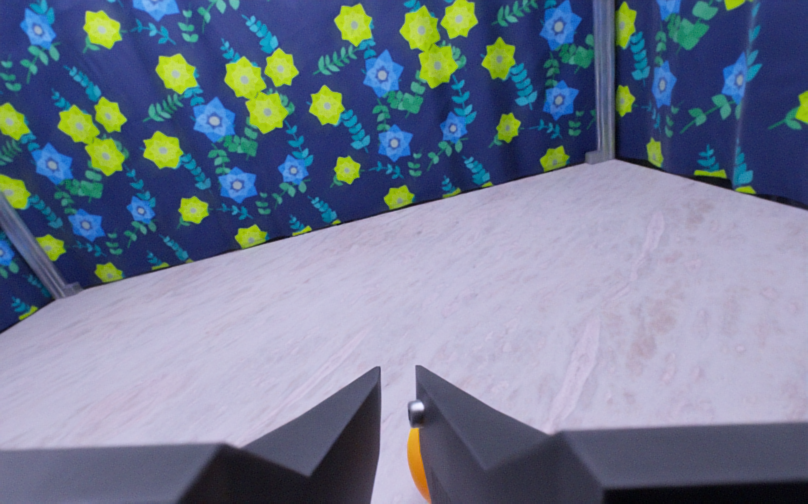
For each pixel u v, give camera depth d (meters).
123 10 0.753
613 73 0.800
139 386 0.491
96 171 0.884
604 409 0.294
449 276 0.556
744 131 0.541
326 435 0.056
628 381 0.312
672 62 0.653
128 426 0.421
